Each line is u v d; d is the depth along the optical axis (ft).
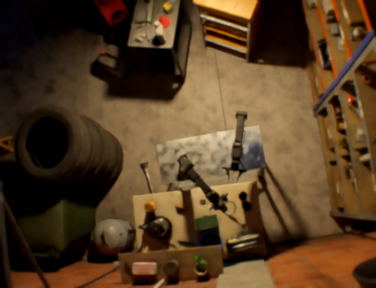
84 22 13.353
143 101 12.403
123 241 10.409
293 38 12.075
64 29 13.435
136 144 12.161
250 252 8.271
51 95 12.973
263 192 11.302
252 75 12.036
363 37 7.356
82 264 10.551
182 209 8.626
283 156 11.416
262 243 7.821
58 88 12.981
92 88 12.772
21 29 13.791
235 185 8.608
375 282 2.459
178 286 6.430
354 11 7.315
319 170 11.172
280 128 11.590
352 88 8.425
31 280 7.728
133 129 12.271
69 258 11.768
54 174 8.644
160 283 6.539
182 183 11.711
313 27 10.200
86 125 9.555
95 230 10.487
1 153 12.730
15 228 4.337
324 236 10.499
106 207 11.914
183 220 8.627
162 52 11.894
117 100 12.546
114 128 12.374
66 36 13.357
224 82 12.126
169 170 9.029
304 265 6.689
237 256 8.296
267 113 11.736
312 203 11.019
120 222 10.755
